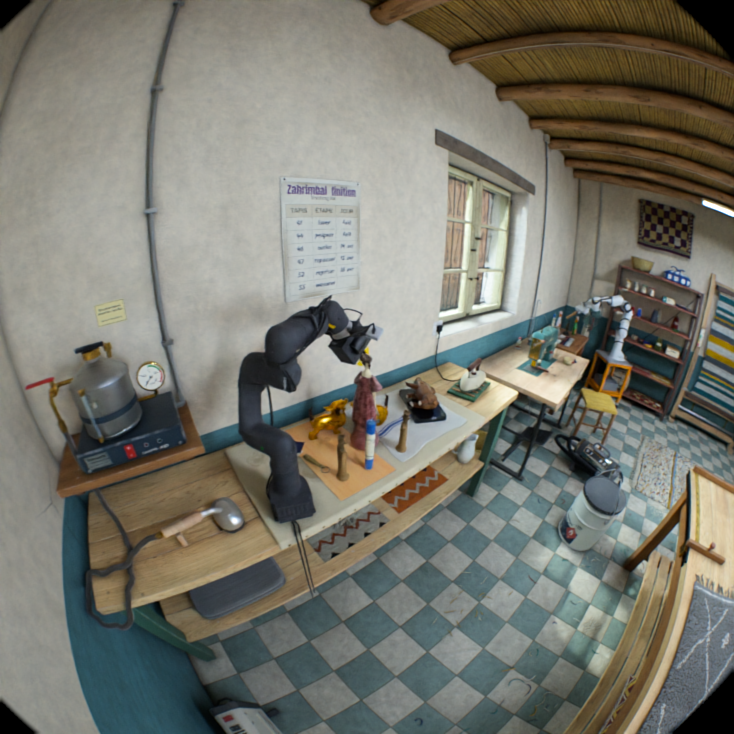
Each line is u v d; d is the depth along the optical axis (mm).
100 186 534
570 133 1666
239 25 486
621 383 2872
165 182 655
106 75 350
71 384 540
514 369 2028
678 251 1952
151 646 580
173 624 744
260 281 977
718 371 1709
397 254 1313
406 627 1071
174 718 303
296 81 722
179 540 655
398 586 1300
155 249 709
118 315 710
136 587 509
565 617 925
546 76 962
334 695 733
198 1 336
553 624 912
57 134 356
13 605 141
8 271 419
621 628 698
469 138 1320
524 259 2198
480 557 1422
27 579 236
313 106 806
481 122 1330
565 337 2779
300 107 783
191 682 609
